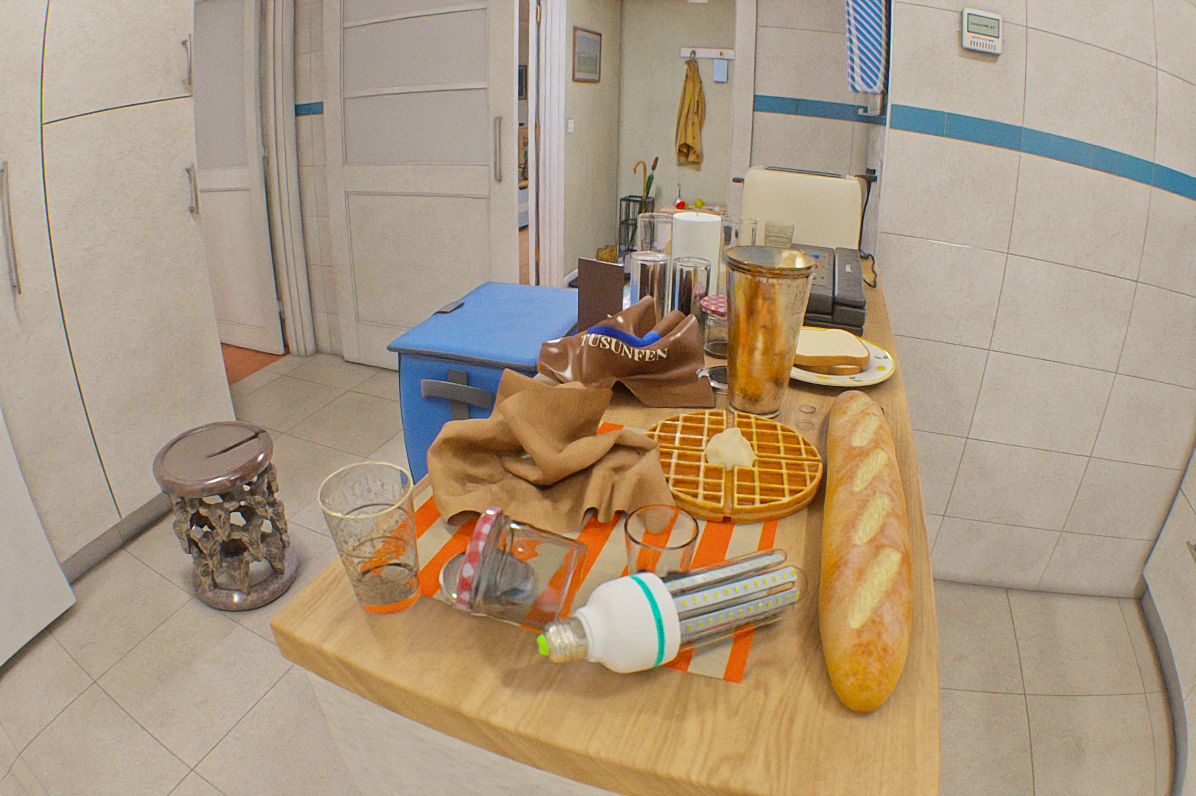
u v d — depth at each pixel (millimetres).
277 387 2887
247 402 2730
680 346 772
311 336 3246
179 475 1409
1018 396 1467
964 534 1650
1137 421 1346
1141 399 1324
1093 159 1192
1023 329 1407
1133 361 1305
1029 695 1257
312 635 392
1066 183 1243
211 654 1383
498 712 349
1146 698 1105
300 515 1991
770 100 2132
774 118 2151
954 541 1668
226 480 1416
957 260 1418
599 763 324
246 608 1548
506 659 389
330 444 2428
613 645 354
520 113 10040
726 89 4578
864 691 334
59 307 1375
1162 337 1248
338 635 396
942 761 1135
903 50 1287
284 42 2622
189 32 1597
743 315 651
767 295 628
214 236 3138
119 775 941
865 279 1271
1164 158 1099
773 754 318
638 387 763
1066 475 1478
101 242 1487
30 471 1305
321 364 3151
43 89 1145
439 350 892
